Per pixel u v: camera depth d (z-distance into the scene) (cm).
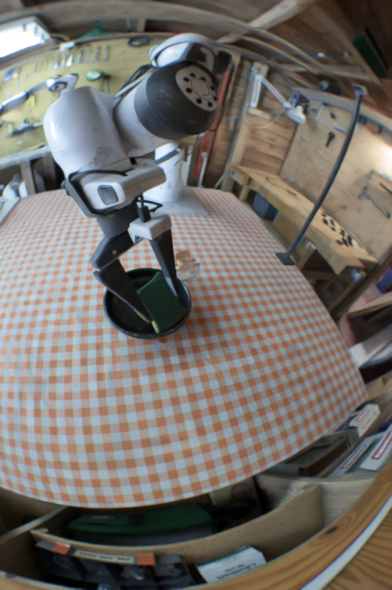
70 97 11.0
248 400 33.7
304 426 30.9
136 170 17.7
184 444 27.5
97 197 18.6
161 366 35.7
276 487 36.7
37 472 18.7
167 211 70.1
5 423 22.1
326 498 18.9
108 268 25.0
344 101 47.2
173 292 37.2
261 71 71.6
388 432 21.1
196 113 13.8
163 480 23.2
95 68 56.3
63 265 47.2
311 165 131.4
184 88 11.2
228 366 37.6
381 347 146.1
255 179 129.8
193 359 37.5
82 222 60.7
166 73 10.0
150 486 22.2
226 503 40.6
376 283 235.8
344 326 160.7
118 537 21.2
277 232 128.3
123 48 43.2
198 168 151.1
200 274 52.6
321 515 16.1
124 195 16.4
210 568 7.9
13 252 47.4
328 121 88.7
